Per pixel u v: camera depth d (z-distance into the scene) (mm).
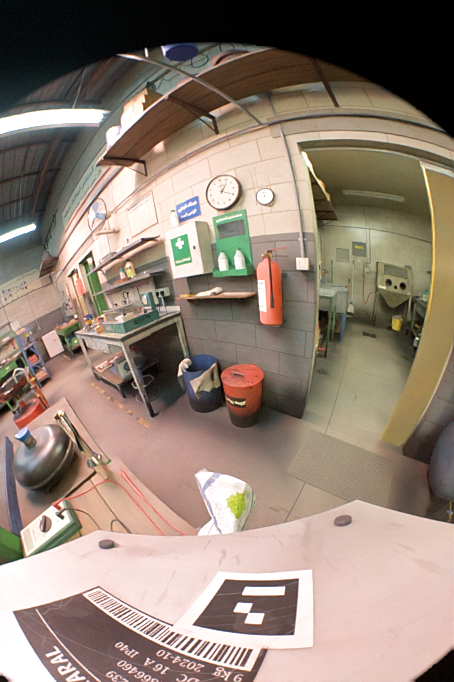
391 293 2675
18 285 3643
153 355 2641
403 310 2939
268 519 1008
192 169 835
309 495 1072
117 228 1592
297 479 1188
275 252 1000
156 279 1778
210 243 1212
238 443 1541
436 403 726
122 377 2297
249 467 1344
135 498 368
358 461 1156
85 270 2851
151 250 1579
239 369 1544
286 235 887
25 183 1079
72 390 2811
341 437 1376
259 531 58
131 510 344
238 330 1551
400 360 2107
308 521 56
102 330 1833
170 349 2304
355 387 1830
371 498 904
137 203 1275
